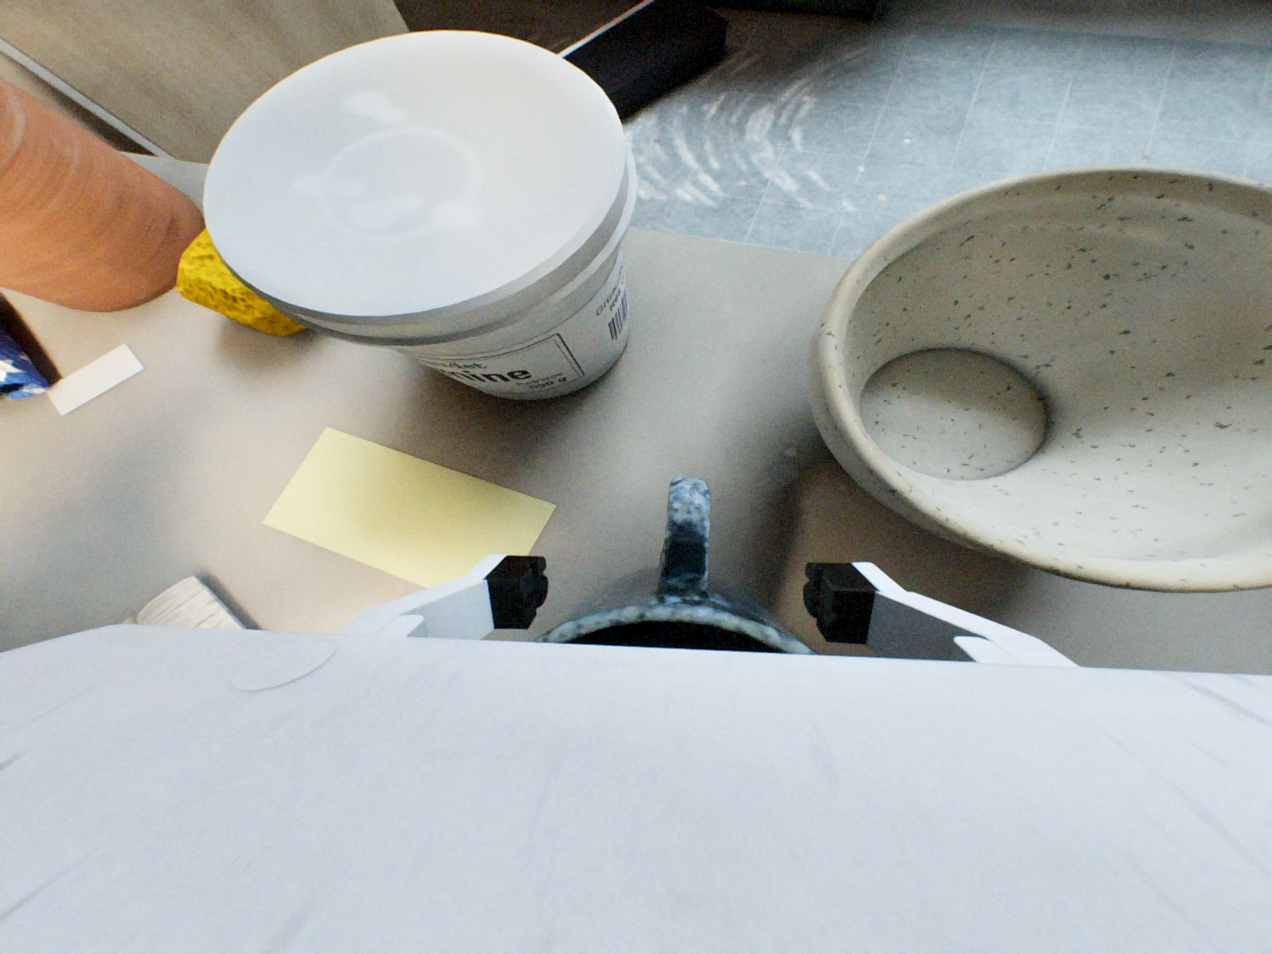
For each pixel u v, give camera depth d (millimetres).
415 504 187
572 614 93
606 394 189
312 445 198
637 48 1098
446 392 197
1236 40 1035
